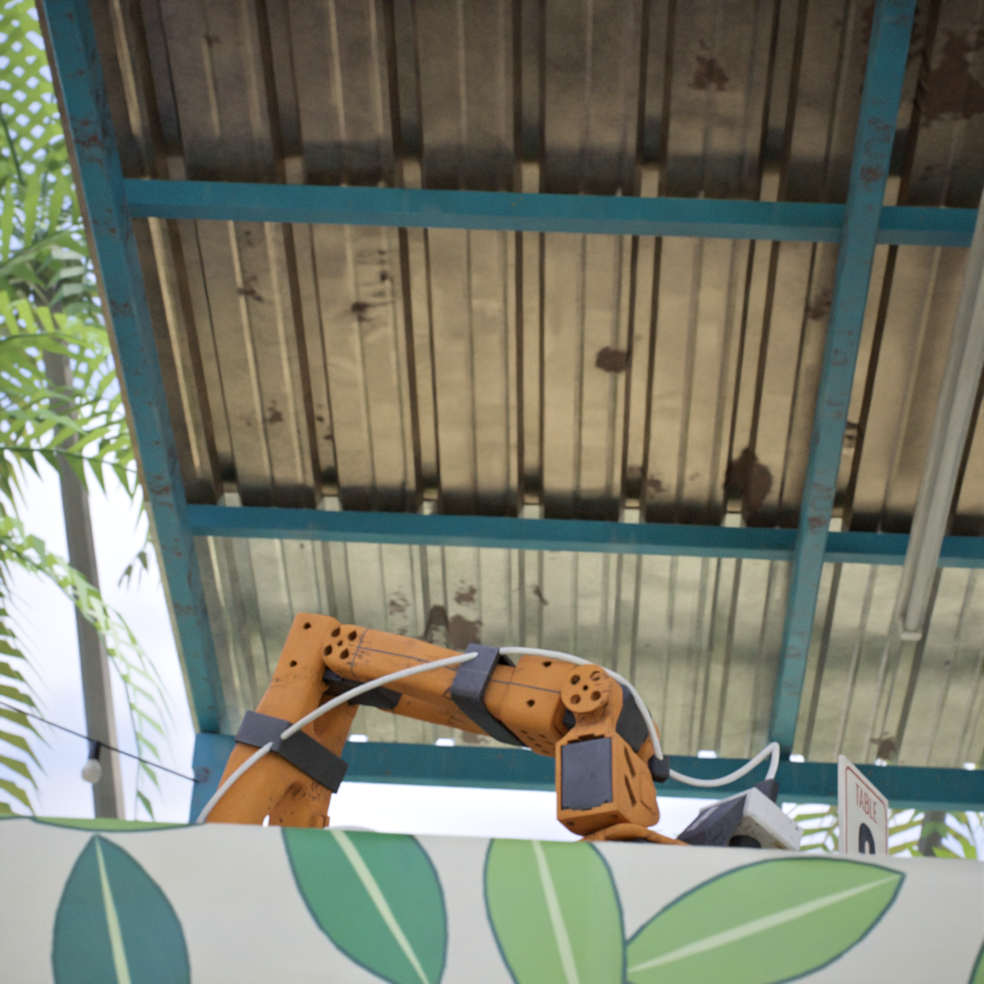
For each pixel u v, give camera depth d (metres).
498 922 0.756
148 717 19.144
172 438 4.547
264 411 4.594
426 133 3.975
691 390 4.467
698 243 4.151
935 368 4.374
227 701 5.441
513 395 4.509
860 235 3.892
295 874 0.768
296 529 4.787
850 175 3.893
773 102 3.910
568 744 1.143
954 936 0.752
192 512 4.809
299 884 0.766
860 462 4.609
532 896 0.762
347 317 4.359
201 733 5.263
